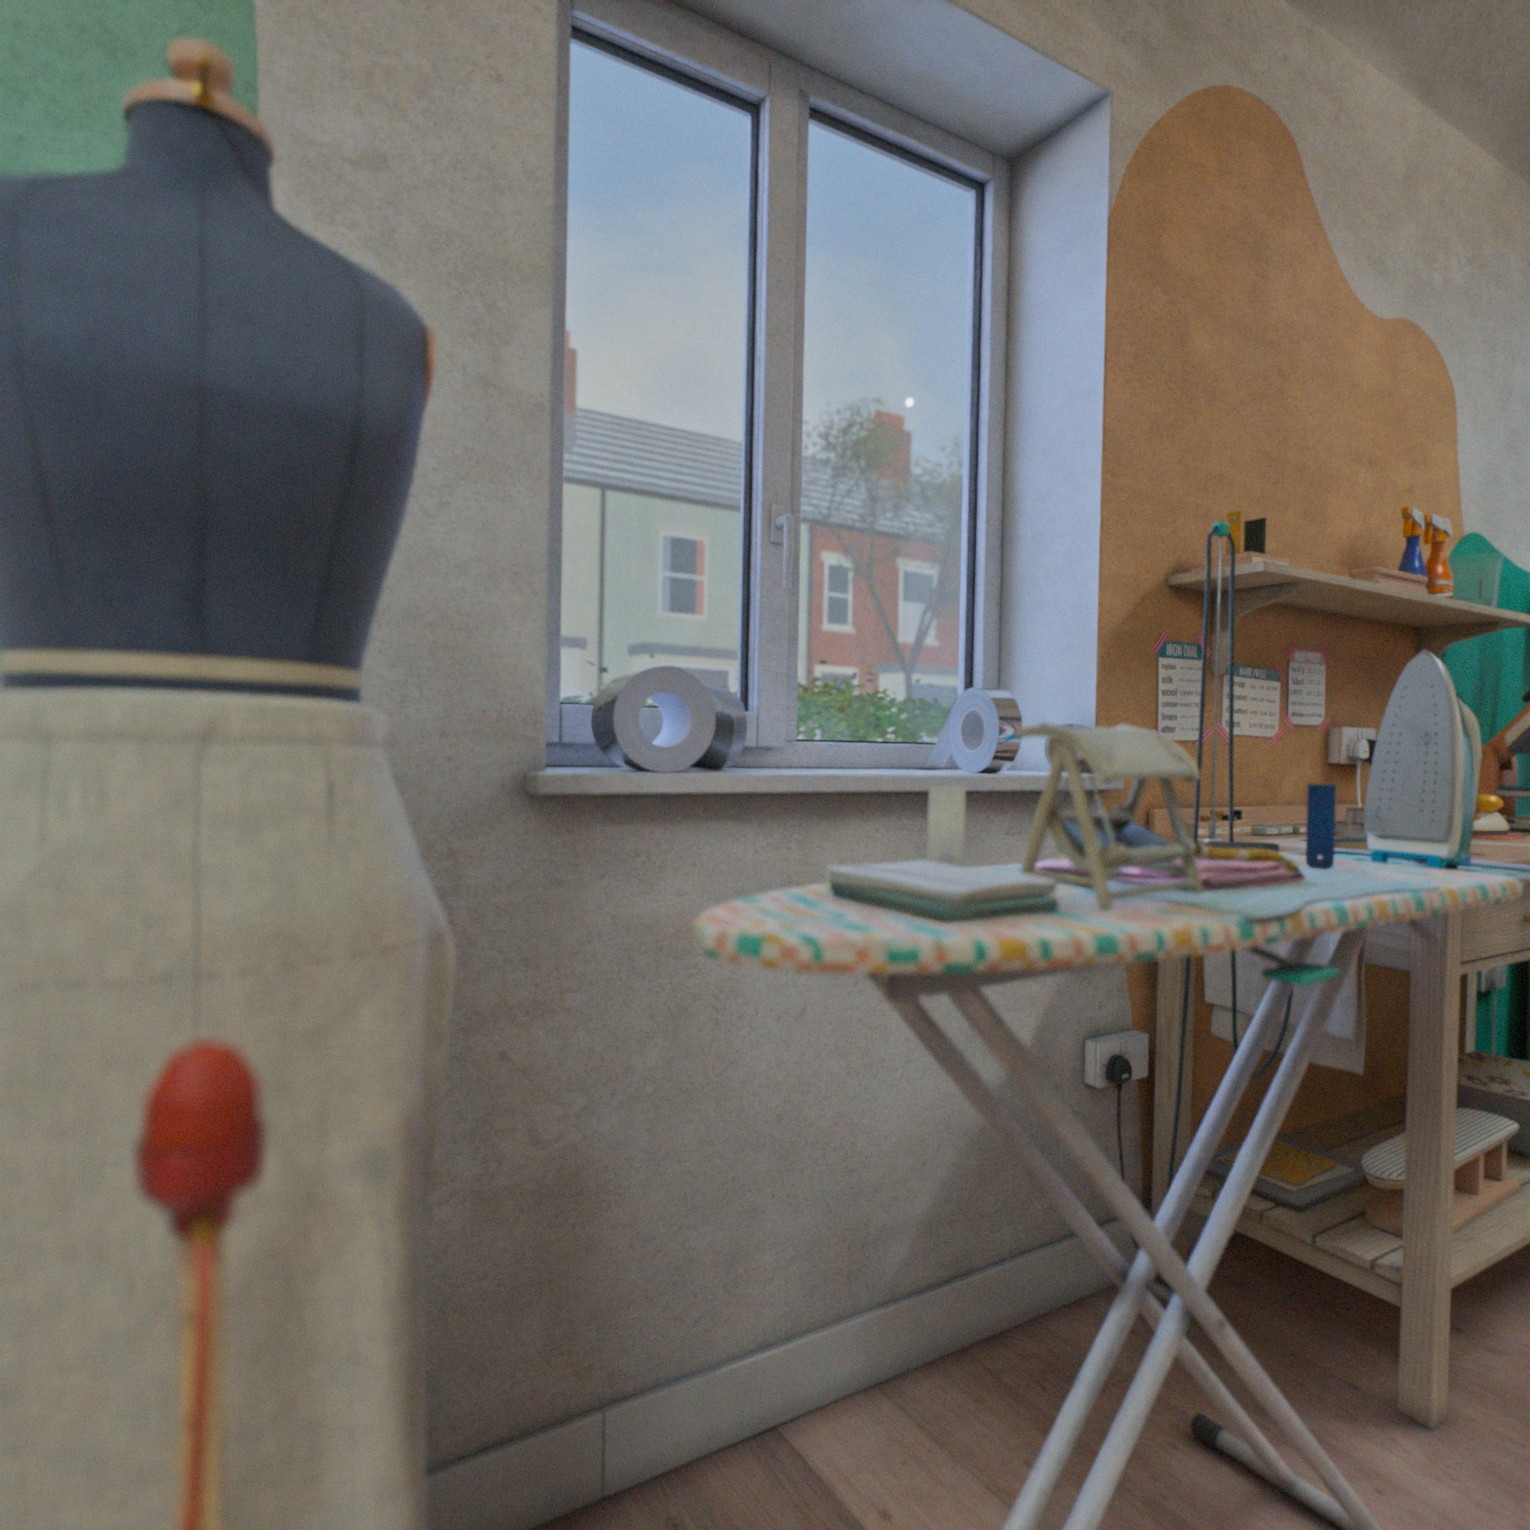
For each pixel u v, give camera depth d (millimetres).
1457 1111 1895
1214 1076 2058
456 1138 1218
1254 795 2111
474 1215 1233
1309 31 2156
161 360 627
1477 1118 1860
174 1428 640
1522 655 2797
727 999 1422
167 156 699
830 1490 1344
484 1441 1246
